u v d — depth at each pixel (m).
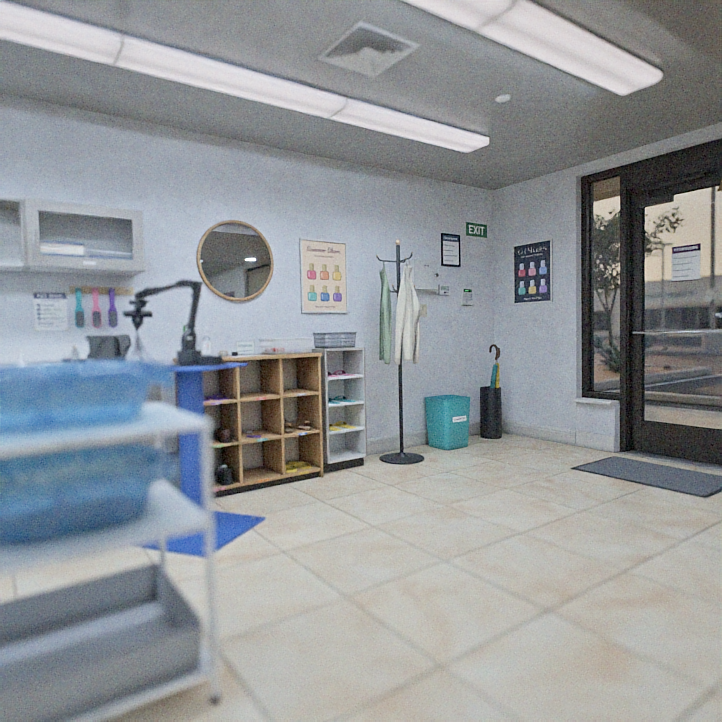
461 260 5.019
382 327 4.203
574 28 2.378
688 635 1.762
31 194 3.033
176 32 2.386
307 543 2.606
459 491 3.386
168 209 3.469
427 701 1.477
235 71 2.678
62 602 1.722
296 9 2.237
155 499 1.678
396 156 4.149
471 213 5.080
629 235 4.265
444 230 4.884
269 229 3.883
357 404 4.107
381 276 4.218
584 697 1.478
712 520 2.787
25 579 2.285
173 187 3.484
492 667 1.618
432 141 3.678
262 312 3.868
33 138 3.031
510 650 1.702
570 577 2.188
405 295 4.067
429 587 2.131
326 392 3.834
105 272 3.171
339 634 1.814
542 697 1.482
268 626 1.874
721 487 3.324
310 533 2.735
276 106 3.186
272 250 3.901
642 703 1.450
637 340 4.283
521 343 5.041
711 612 1.899
